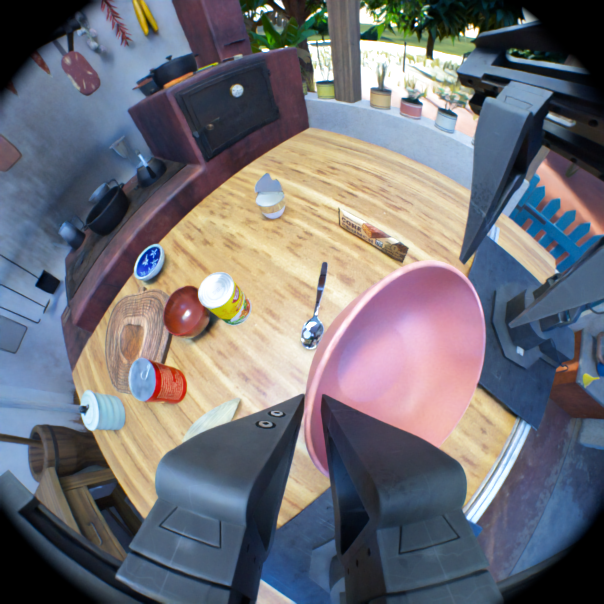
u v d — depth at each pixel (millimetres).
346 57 634
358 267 504
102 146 720
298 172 672
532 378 297
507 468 236
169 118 602
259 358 451
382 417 128
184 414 417
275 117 913
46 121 379
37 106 313
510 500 612
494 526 563
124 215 821
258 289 514
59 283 884
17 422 537
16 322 607
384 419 127
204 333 488
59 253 810
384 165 649
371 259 508
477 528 191
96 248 782
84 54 320
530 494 579
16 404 197
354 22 456
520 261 448
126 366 459
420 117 777
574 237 504
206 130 700
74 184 701
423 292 112
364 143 722
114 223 779
